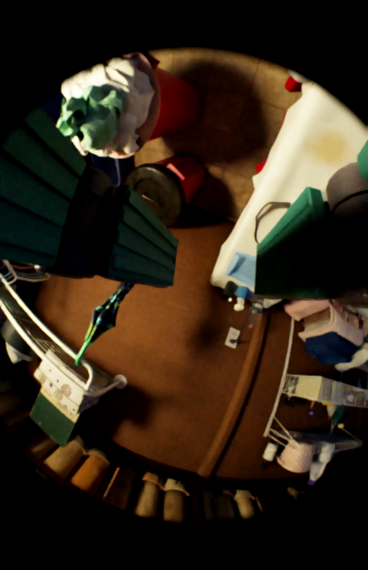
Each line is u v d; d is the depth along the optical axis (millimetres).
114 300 496
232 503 364
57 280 831
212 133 781
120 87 212
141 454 478
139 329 796
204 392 689
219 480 462
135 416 579
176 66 375
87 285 857
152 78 230
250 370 744
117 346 733
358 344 583
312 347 749
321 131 156
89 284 862
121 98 250
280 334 900
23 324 462
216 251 1135
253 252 585
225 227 1291
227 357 793
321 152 195
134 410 594
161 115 415
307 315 844
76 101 187
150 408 613
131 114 320
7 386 452
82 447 452
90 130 273
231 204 1266
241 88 432
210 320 881
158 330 811
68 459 337
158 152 1051
